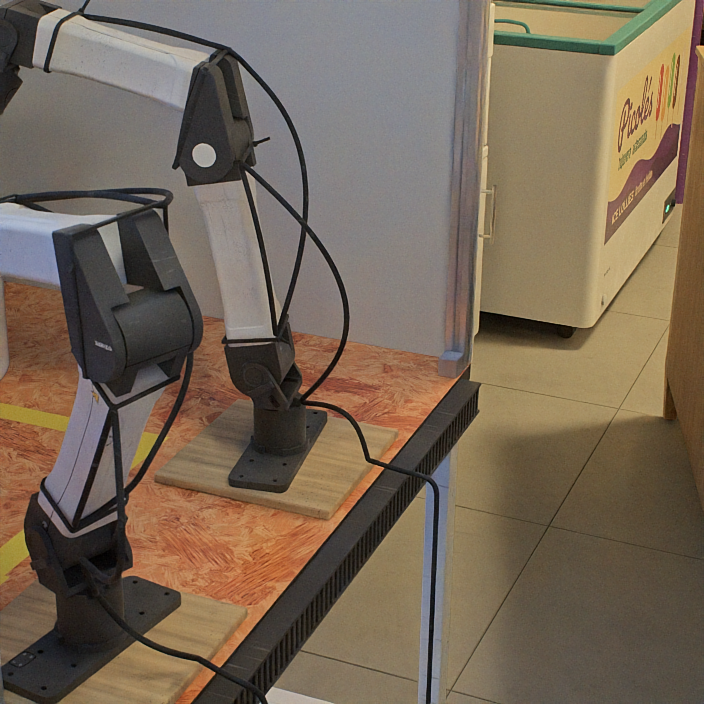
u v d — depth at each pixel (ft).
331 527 5.322
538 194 13.369
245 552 5.158
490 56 12.647
